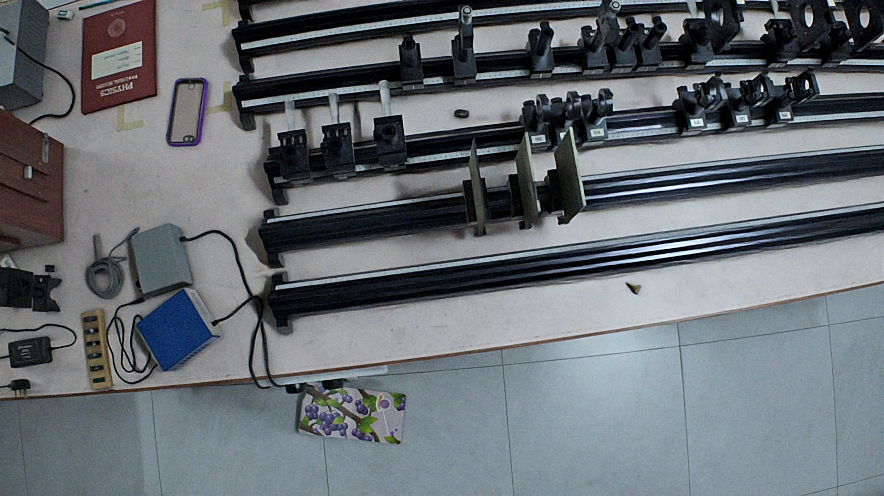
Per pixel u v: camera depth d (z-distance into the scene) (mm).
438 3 1198
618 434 2021
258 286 1214
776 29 1148
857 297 2066
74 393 1189
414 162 1186
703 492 1988
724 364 2045
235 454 2026
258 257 1221
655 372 2046
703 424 2019
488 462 2015
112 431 2037
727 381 2037
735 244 1148
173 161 1250
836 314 2060
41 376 1194
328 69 1215
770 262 1208
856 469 1982
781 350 2047
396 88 1209
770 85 1030
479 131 1163
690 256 1153
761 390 2030
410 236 1223
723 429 2015
